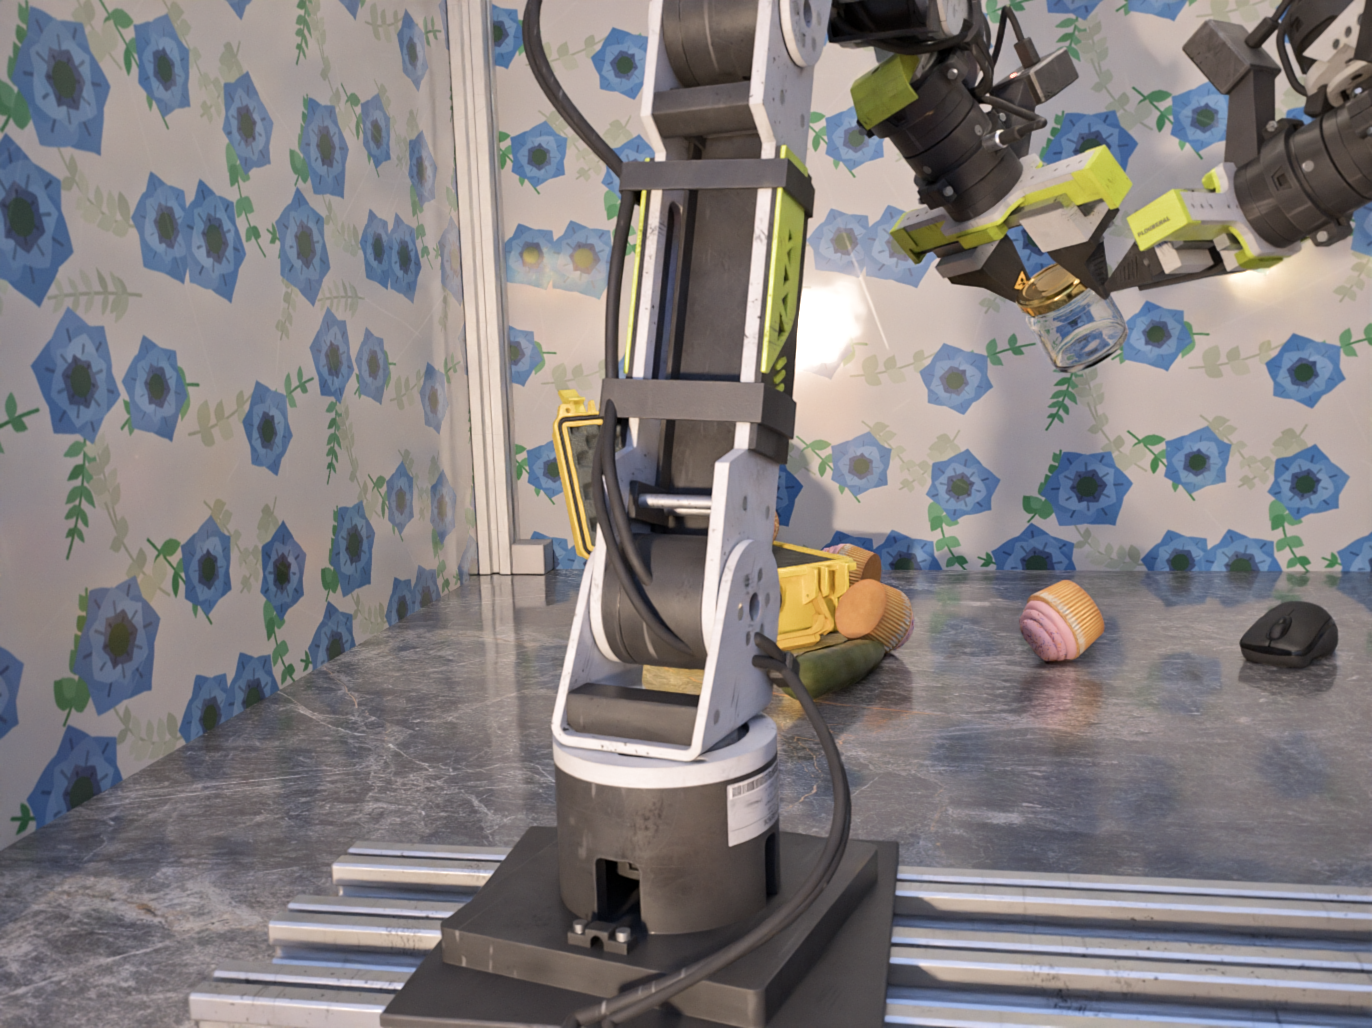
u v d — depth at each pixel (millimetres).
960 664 1090
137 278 895
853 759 869
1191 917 576
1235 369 1394
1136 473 1428
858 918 562
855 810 780
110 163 867
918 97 814
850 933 548
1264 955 531
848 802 507
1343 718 918
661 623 541
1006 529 1463
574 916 539
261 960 620
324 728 974
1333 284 1364
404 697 1048
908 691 1018
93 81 850
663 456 595
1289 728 901
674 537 562
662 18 584
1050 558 1459
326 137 1170
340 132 1197
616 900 552
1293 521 1405
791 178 568
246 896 690
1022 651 1124
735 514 544
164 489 925
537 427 1547
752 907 534
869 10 786
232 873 720
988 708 968
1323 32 742
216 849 754
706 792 516
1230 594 1312
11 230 775
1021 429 1444
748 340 560
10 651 772
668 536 564
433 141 1415
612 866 549
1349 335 1368
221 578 997
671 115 576
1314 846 707
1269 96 789
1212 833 729
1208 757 850
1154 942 544
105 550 860
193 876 718
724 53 579
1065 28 1375
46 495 804
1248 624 1190
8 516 771
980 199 851
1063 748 876
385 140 1293
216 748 936
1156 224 748
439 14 1434
